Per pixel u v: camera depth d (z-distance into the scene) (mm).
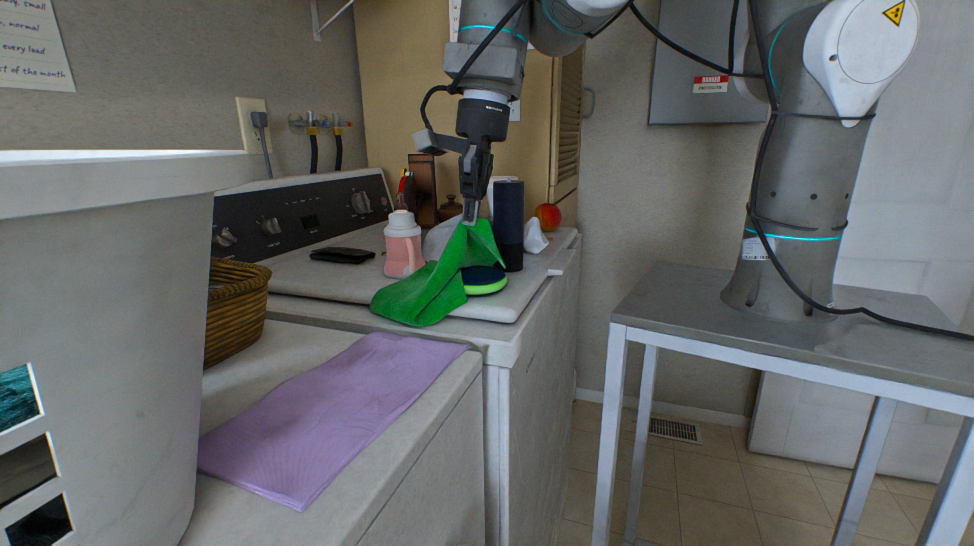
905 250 1309
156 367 221
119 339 199
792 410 1549
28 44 621
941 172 1231
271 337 562
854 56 512
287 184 943
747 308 651
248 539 278
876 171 1273
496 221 719
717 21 1341
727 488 1486
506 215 705
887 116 1228
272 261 875
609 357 683
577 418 1863
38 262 163
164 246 209
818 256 601
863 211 1310
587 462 1611
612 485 760
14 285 158
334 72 1224
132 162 171
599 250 1770
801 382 1513
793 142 577
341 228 1076
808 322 613
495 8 545
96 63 700
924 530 536
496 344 546
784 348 549
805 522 1353
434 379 455
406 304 590
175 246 216
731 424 1799
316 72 1159
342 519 292
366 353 513
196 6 842
